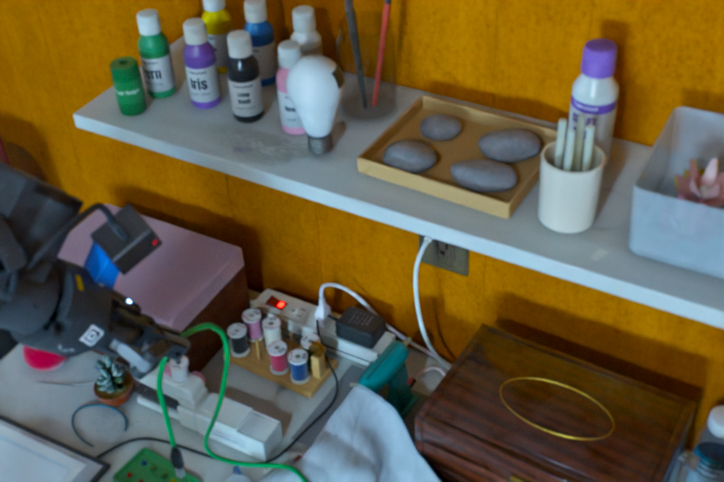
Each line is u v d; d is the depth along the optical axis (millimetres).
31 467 1250
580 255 898
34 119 1567
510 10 1023
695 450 1131
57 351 802
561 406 1088
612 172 995
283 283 1482
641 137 1030
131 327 853
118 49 1369
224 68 1185
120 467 1254
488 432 1065
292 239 1413
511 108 1092
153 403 1319
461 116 1080
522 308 1259
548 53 1029
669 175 986
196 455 1263
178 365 1248
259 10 1107
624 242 909
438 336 1372
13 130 1615
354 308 1371
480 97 1105
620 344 1210
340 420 1171
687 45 947
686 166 996
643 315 1165
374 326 1342
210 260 1365
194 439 1283
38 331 786
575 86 957
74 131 1531
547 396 1100
